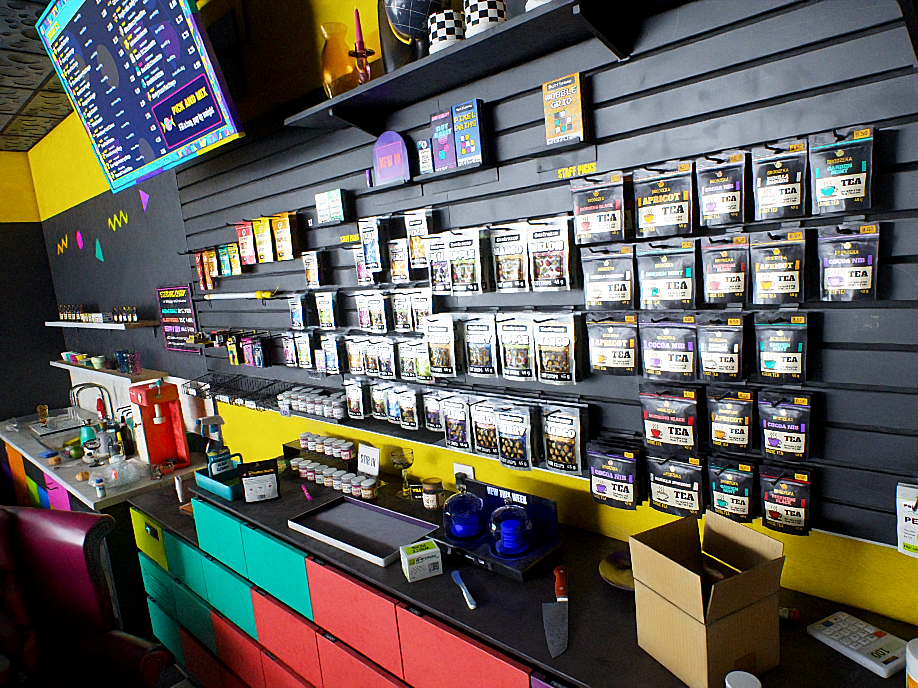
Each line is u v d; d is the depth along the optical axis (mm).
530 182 1497
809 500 1152
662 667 1055
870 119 1003
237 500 2040
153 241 3329
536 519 1503
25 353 4889
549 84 1364
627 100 1304
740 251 1133
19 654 2237
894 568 1110
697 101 1189
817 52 1038
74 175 4107
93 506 2749
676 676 1030
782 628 1127
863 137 949
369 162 1910
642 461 1376
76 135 3930
